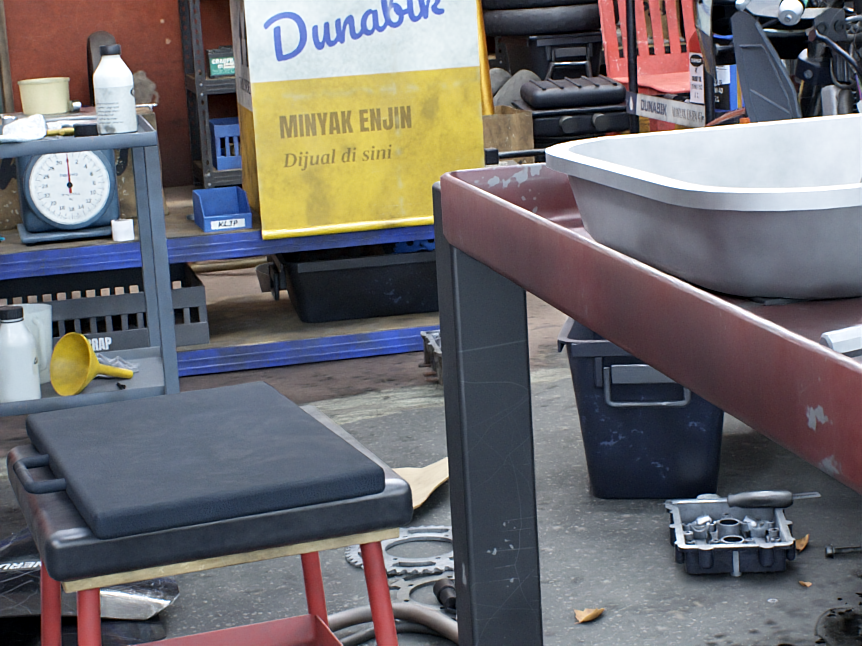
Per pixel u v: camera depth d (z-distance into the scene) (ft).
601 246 1.312
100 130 9.104
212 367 13.018
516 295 1.855
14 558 8.275
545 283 1.452
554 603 8.124
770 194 1.299
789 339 0.989
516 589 1.914
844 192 1.295
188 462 5.808
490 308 1.851
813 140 1.762
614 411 9.405
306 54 12.693
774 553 8.288
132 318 13.680
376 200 12.994
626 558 8.655
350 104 12.827
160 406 6.567
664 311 1.181
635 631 7.740
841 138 1.770
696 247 1.386
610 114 17.925
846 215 1.319
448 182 1.753
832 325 1.281
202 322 13.105
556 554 8.772
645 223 1.475
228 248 12.893
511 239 1.542
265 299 14.717
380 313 13.701
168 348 9.242
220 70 22.782
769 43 8.986
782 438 1.013
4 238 13.019
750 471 9.923
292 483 5.537
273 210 12.840
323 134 12.822
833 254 1.330
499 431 1.878
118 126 9.068
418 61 12.880
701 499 8.971
